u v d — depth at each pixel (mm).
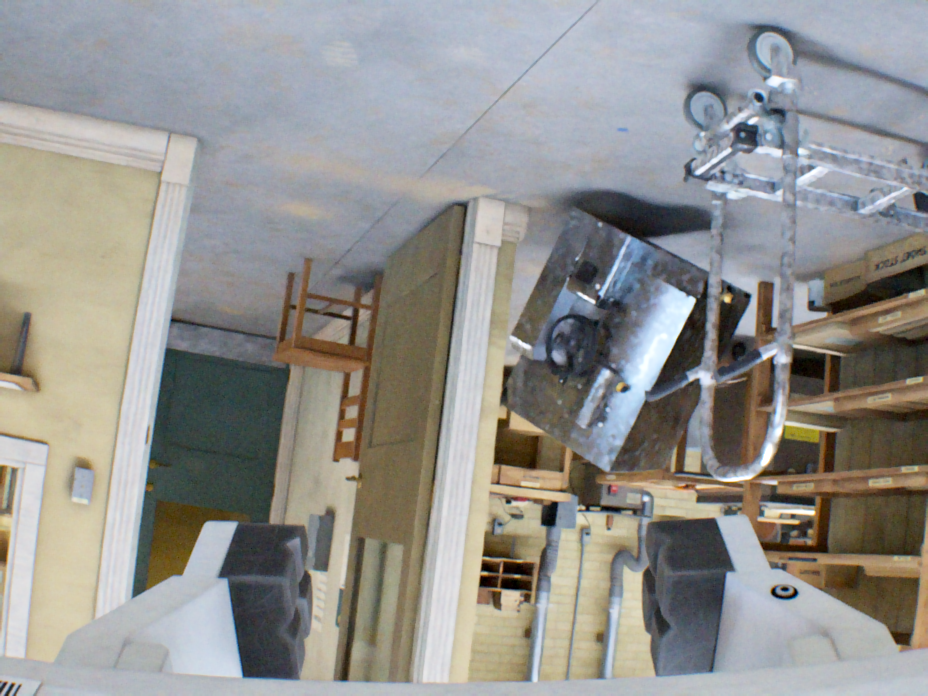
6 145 3349
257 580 136
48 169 3381
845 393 3735
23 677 100
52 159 3391
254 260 5209
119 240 3415
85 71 3044
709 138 2546
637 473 5595
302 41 2717
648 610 149
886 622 3852
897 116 2661
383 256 4827
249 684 102
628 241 3418
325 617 5375
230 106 3223
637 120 2965
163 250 3439
